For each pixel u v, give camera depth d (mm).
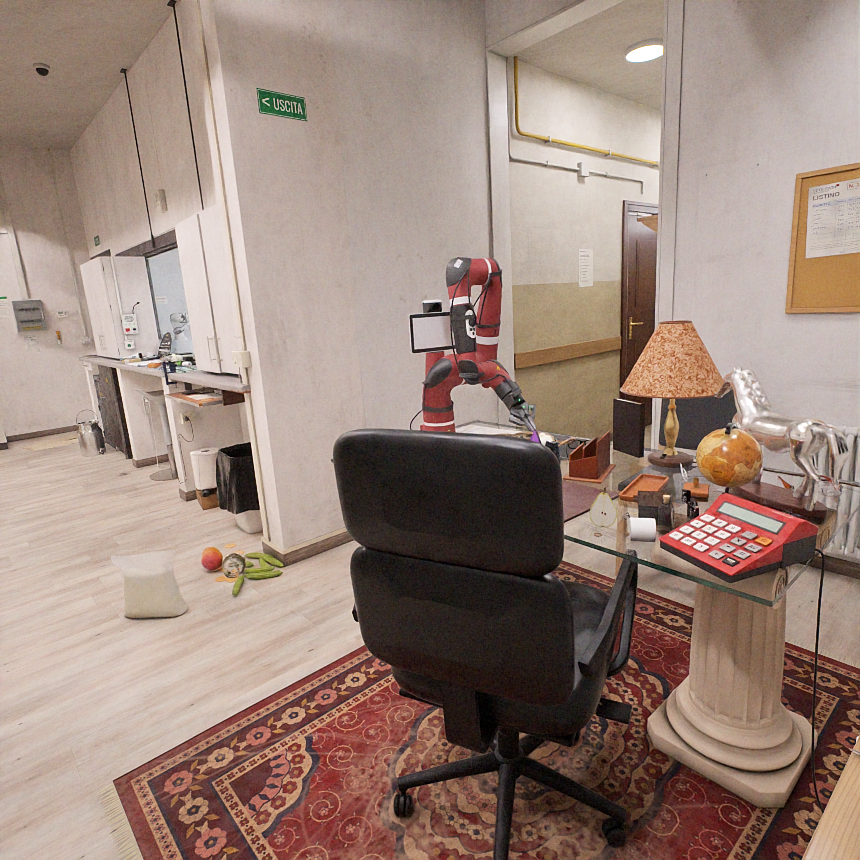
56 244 6874
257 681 2116
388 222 3212
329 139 2900
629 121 4696
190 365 4194
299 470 3036
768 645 1511
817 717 1766
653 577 2690
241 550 3277
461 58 3411
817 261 2441
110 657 2326
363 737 1802
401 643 1190
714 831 1420
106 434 6264
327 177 2921
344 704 1956
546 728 1192
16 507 4332
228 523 3725
